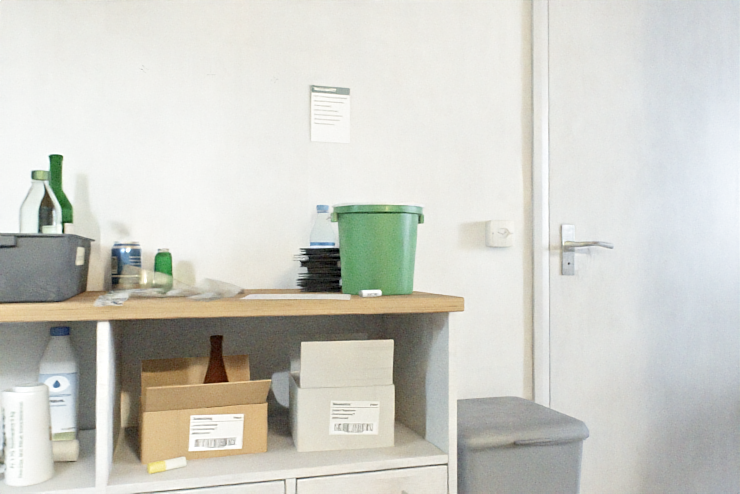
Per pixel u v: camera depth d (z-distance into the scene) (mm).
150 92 1634
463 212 1877
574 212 1986
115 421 1377
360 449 1396
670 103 2099
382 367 1416
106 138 1602
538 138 1937
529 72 1950
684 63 2119
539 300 1926
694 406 2100
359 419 1405
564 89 1986
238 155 1694
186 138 1657
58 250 1156
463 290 1871
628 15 2060
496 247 1905
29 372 1523
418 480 1340
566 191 1980
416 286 1830
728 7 2177
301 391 1380
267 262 1710
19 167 1545
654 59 2085
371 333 1768
